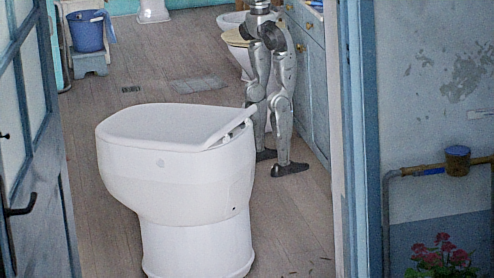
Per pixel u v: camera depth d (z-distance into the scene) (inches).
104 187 213.19
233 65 284.26
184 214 165.25
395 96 143.44
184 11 343.26
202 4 347.36
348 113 144.73
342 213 161.15
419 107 144.59
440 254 152.20
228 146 163.52
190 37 313.35
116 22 336.45
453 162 144.84
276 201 201.35
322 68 200.20
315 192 203.94
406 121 144.85
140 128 168.91
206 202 164.16
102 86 275.26
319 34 197.65
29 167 113.72
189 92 265.07
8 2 110.38
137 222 196.80
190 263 168.50
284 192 204.96
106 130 169.15
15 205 105.51
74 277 136.94
